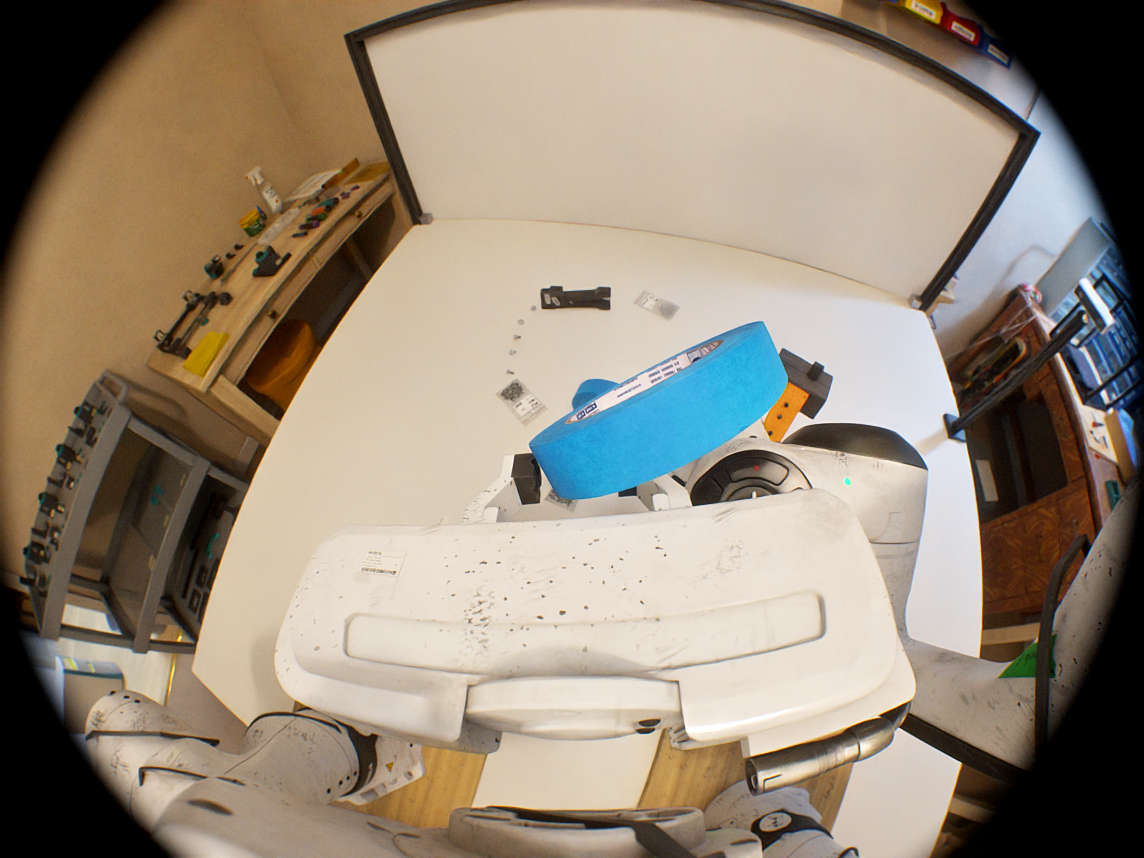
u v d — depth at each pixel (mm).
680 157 657
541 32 471
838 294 728
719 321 701
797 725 66
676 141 627
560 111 626
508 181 816
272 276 919
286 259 946
